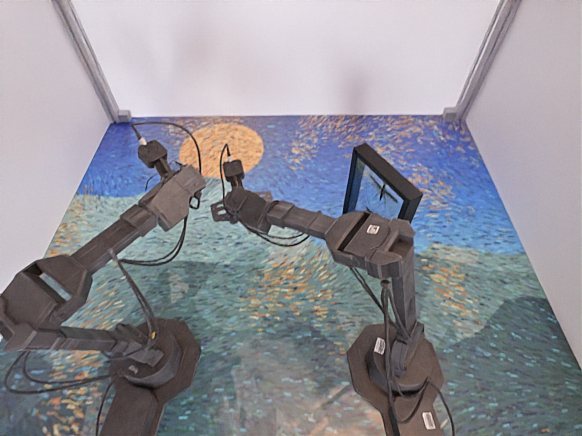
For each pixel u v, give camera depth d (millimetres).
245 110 1431
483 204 1132
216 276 1008
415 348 732
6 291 506
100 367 866
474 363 844
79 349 597
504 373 829
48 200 1087
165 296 976
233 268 1022
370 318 919
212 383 836
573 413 778
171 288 990
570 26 871
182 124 1429
